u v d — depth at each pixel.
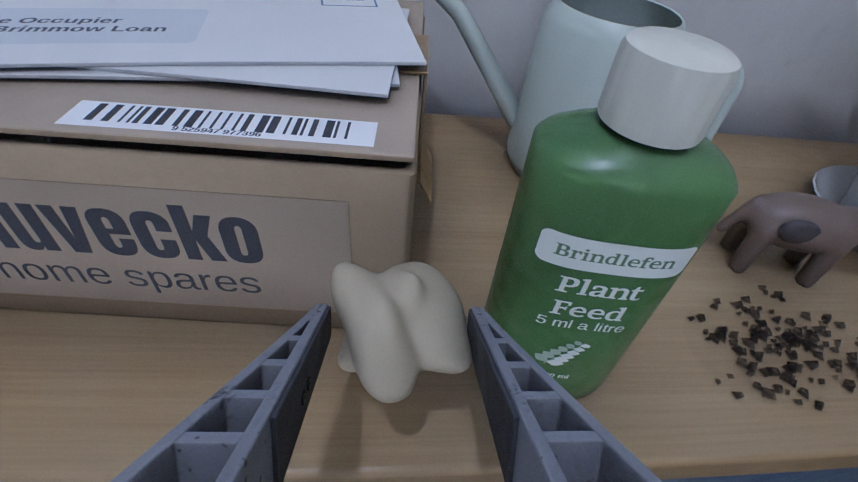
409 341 0.137
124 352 0.203
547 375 0.105
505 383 0.102
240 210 0.168
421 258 0.266
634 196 0.120
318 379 0.204
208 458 0.076
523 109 0.311
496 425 0.104
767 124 0.446
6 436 0.172
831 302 0.274
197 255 0.186
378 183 0.161
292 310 0.213
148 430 0.180
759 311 0.262
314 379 0.123
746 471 0.207
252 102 0.169
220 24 0.204
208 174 0.157
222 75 0.171
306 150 0.151
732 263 0.284
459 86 0.399
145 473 0.068
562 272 0.144
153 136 0.147
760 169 0.385
